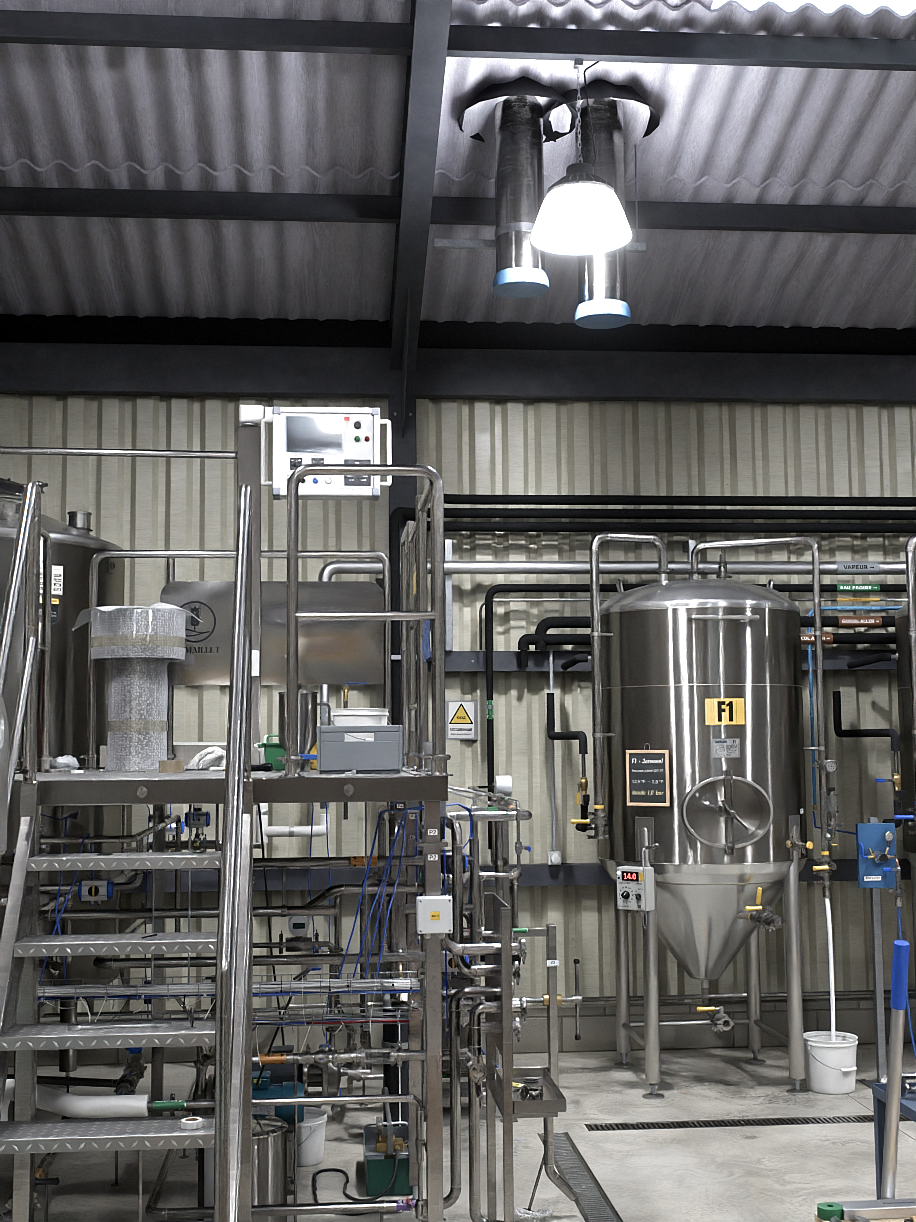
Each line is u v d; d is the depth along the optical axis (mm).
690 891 7466
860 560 9085
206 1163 5335
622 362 8917
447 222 7764
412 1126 5731
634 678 7615
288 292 8576
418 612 4835
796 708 7691
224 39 6614
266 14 6694
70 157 7487
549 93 7062
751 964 8217
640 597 7676
